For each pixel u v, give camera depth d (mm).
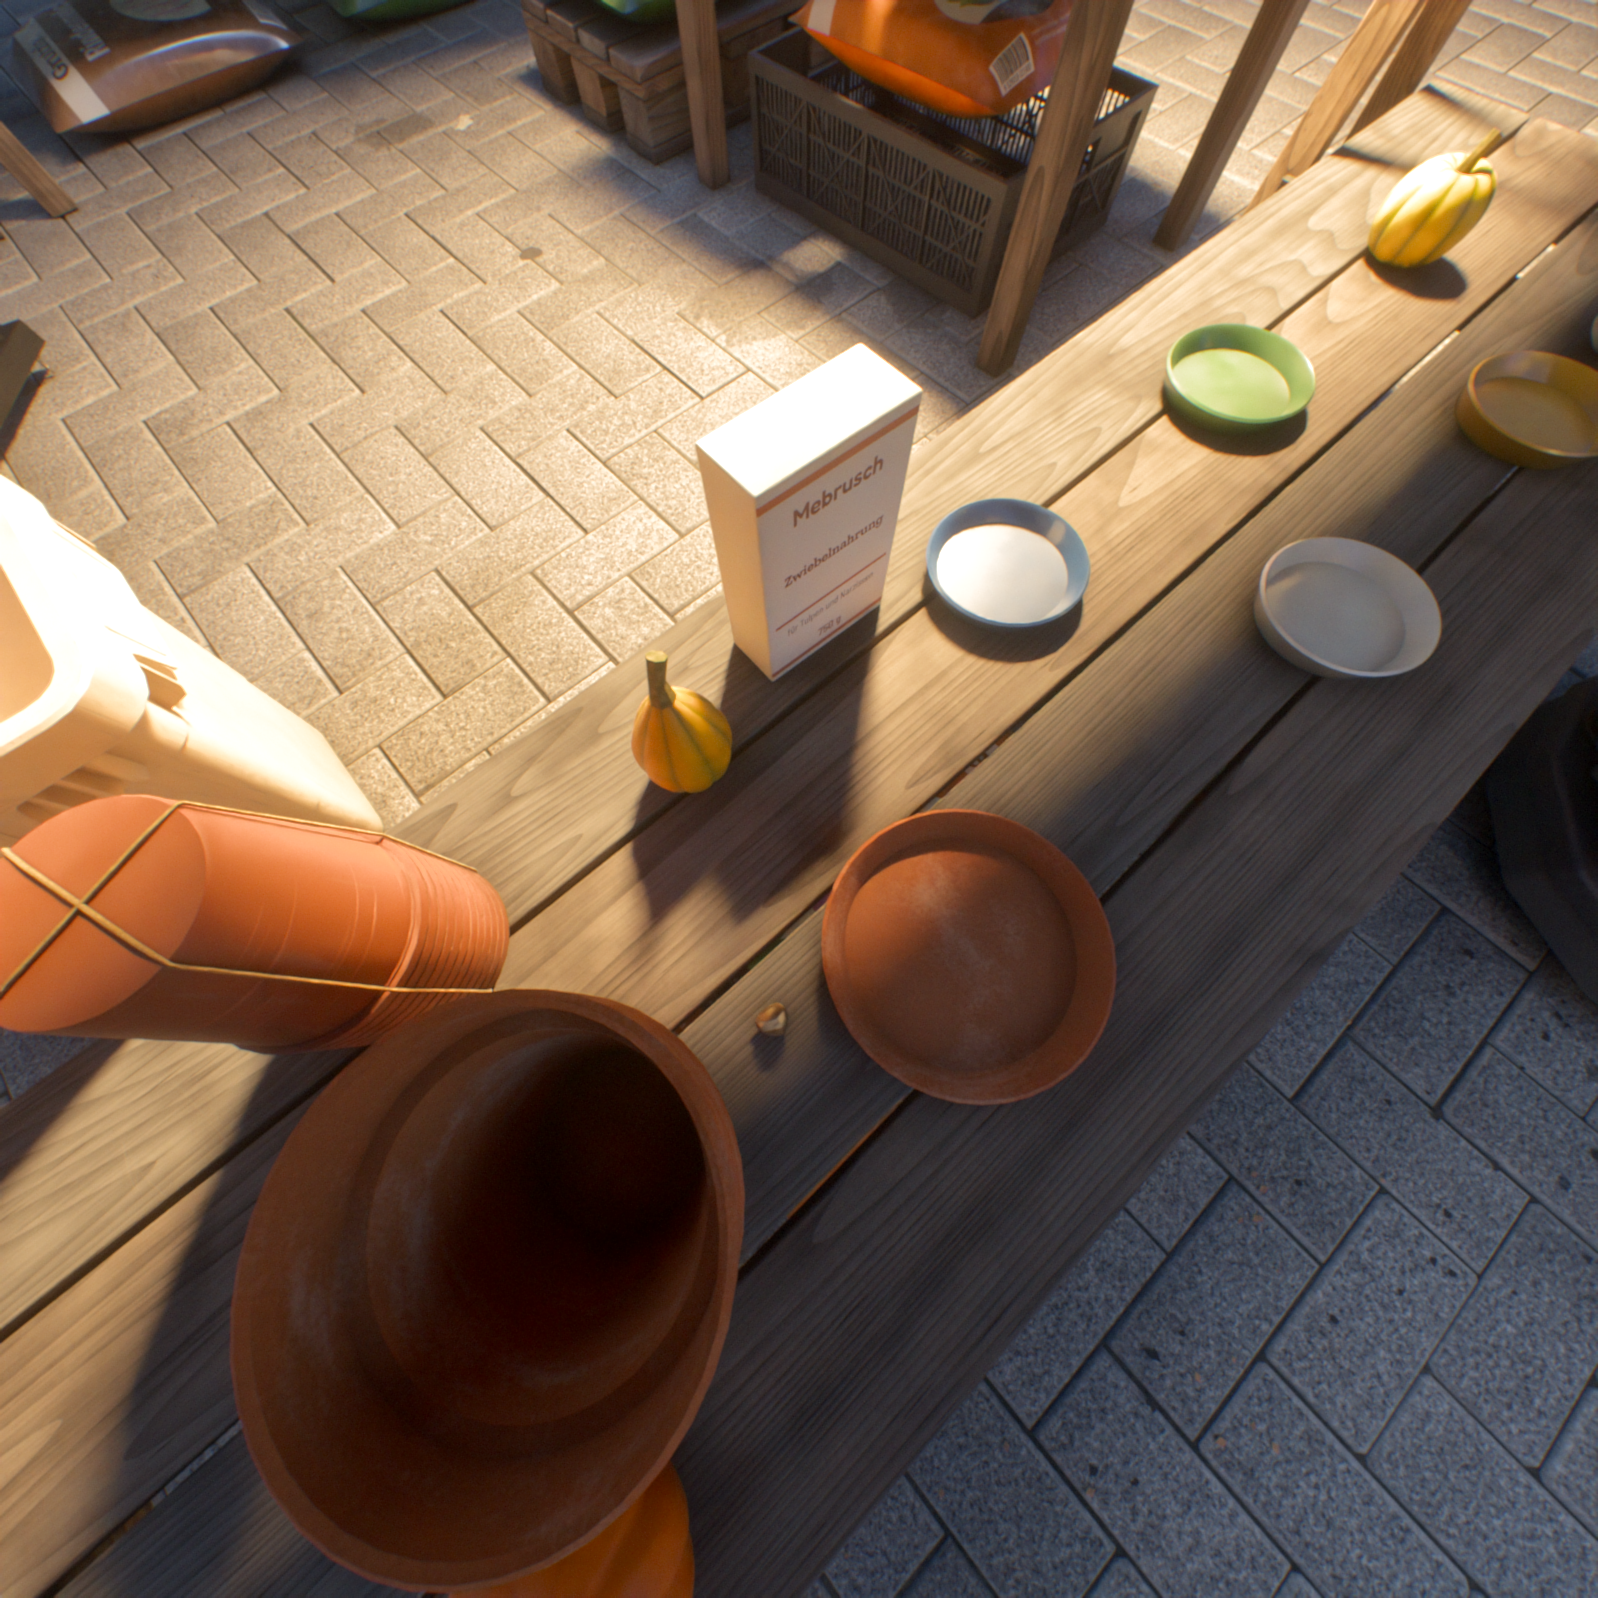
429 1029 219
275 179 1171
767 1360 312
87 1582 289
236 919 216
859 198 993
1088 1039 338
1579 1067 593
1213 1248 550
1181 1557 481
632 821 414
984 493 506
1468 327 560
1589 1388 513
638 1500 254
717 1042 365
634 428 921
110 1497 300
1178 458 514
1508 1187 562
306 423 945
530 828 414
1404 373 544
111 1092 363
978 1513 493
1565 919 580
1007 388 548
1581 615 452
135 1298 328
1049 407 538
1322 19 1281
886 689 445
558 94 1231
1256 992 367
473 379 970
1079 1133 344
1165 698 437
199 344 1011
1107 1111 347
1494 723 424
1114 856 398
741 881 398
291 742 622
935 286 994
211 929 208
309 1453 184
